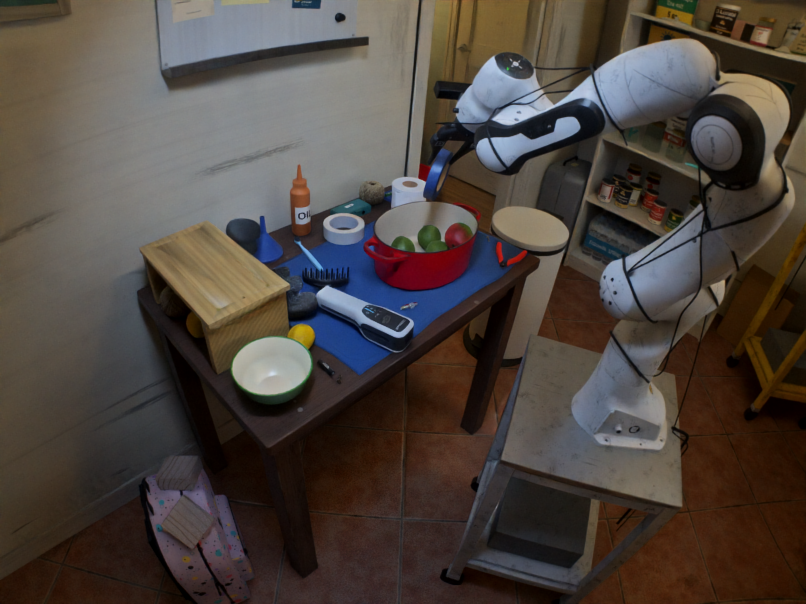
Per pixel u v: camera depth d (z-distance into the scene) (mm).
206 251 997
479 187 3400
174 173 1057
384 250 1114
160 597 1178
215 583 1060
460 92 939
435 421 1803
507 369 2039
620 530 1446
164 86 927
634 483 823
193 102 1000
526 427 927
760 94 450
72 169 861
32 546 1161
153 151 988
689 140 495
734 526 1421
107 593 1153
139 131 938
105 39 774
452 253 1117
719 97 451
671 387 1025
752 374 2067
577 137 657
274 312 954
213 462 1510
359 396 1024
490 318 1448
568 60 2141
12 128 723
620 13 2148
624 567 1335
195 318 964
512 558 1172
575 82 2305
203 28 910
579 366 1068
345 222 1367
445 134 965
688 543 1385
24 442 1032
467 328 2214
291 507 1008
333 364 963
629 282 693
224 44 968
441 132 965
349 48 1234
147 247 998
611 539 1421
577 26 2047
